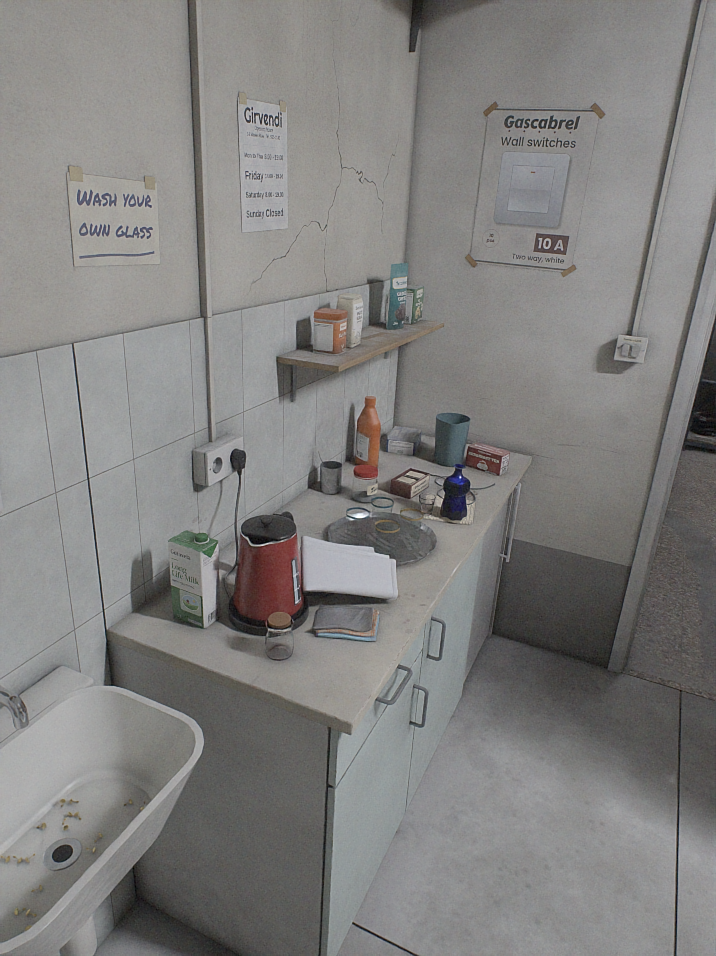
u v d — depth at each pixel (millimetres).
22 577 1177
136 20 1165
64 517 1237
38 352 1111
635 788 2152
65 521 1242
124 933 1654
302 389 1976
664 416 2308
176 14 1245
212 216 1458
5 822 1092
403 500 2097
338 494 2115
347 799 1361
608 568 2576
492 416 2575
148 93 1223
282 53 1566
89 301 1199
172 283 1387
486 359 2511
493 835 1964
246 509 1826
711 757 2293
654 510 2415
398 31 2085
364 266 2213
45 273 1103
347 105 1892
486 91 2213
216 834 1492
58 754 1188
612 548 2543
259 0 1452
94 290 1204
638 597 2552
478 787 2124
